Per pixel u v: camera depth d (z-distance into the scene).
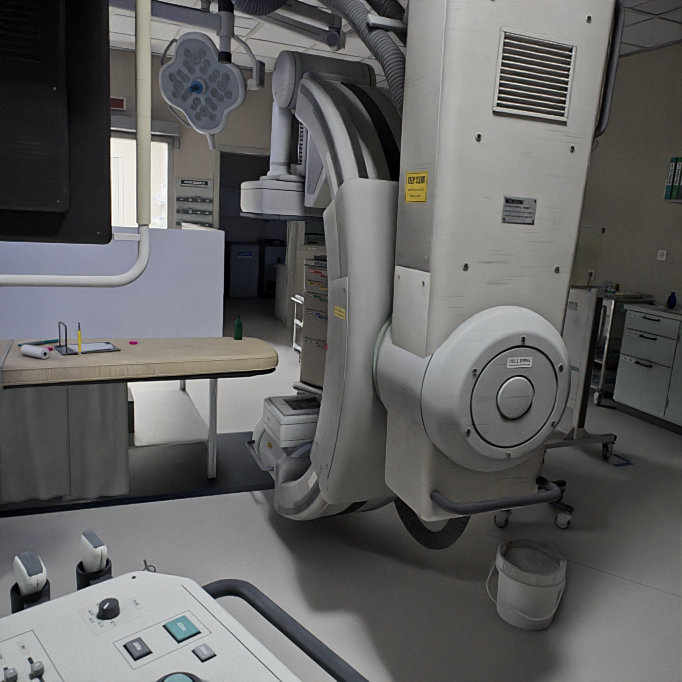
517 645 2.220
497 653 2.173
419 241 1.531
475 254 1.493
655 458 4.136
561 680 2.063
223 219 10.180
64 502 3.019
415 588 2.522
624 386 5.016
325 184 2.393
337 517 3.066
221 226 10.192
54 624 0.795
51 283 1.702
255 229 10.420
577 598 2.524
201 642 0.780
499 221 1.500
